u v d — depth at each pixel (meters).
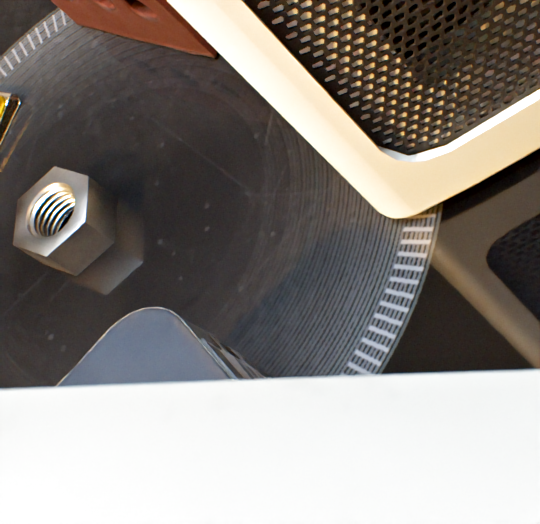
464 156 0.344
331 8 0.292
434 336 0.347
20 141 0.472
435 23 0.305
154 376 0.323
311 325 0.369
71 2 0.460
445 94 0.326
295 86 0.307
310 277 0.377
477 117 0.336
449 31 0.309
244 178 0.407
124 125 0.446
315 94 0.311
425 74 0.318
